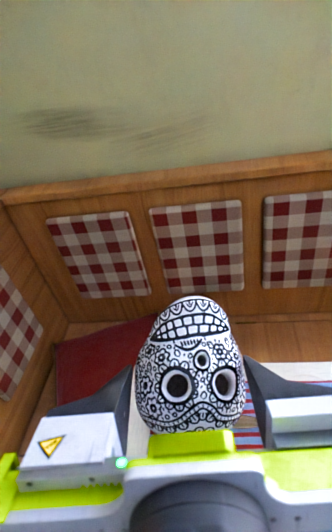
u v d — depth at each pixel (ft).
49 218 2.750
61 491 0.472
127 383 0.689
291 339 3.092
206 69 2.076
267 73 2.064
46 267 3.161
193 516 0.366
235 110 2.222
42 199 2.596
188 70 2.088
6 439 2.587
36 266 3.150
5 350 2.539
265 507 0.428
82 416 0.552
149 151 2.459
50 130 2.413
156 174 2.472
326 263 2.764
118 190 2.488
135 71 2.115
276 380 0.612
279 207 2.449
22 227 2.860
